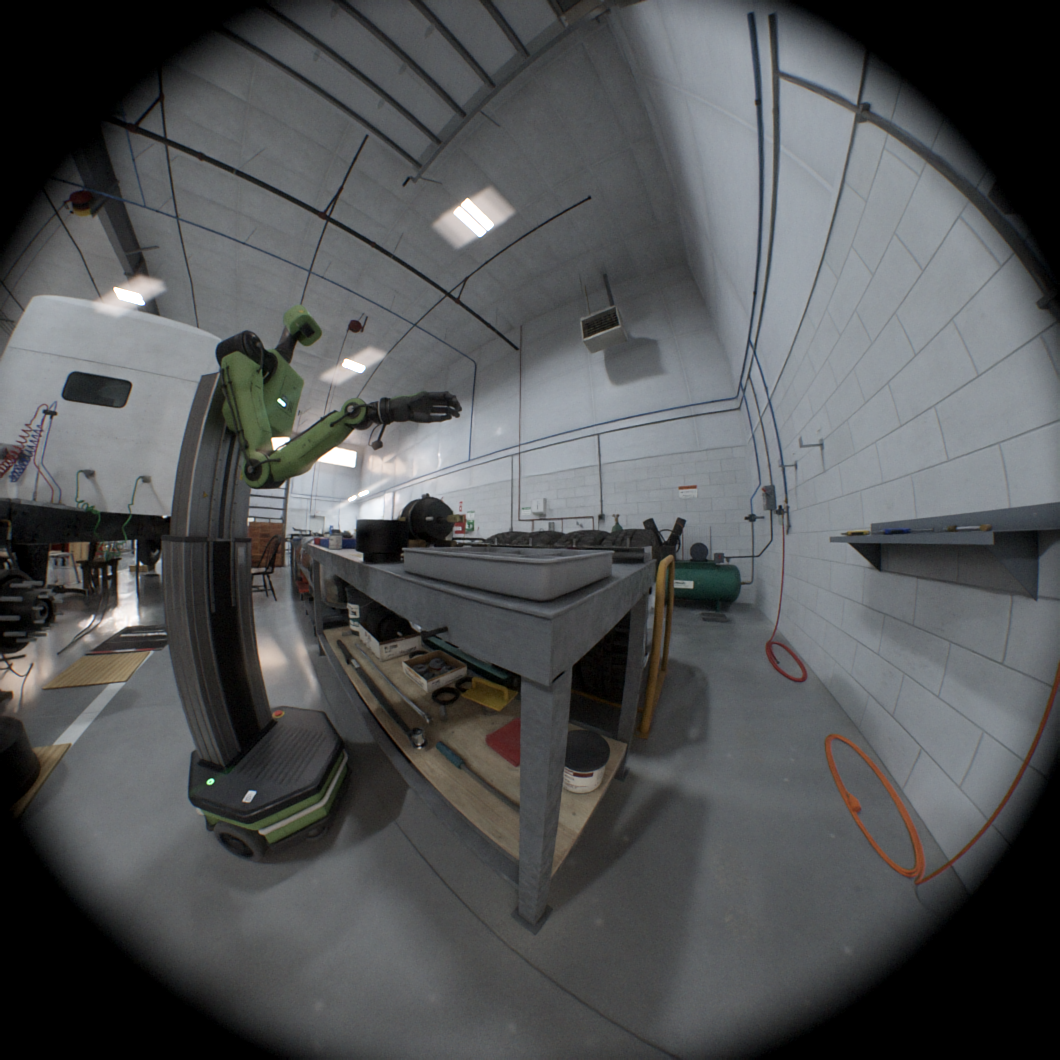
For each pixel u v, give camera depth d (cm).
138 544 134.4
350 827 41.4
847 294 42.9
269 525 523.1
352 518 1348.5
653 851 37.5
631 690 73.0
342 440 49.4
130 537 113.0
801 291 72.9
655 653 95.9
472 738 75.9
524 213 280.7
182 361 124.5
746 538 291.4
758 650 149.6
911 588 37.1
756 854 25.5
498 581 30.4
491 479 628.7
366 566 55.8
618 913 22.4
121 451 88.2
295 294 390.1
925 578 31.2
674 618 261.5
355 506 1364.8
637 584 54.8
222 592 46.1
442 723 83.0
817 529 116.9
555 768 26.7
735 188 72.7
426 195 235.3
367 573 56.3
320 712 69.1
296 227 227.3
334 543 107.9
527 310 542.1
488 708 92.0
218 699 36.6
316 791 38.4
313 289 393.0
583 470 469.8
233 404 35.9
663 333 367.1
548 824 25.4
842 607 82.2
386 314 534.2
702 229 172.0
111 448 79.3
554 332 526.8
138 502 106.5
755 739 69.4
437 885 30.2
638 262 352.7
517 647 25.4
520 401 582.7
